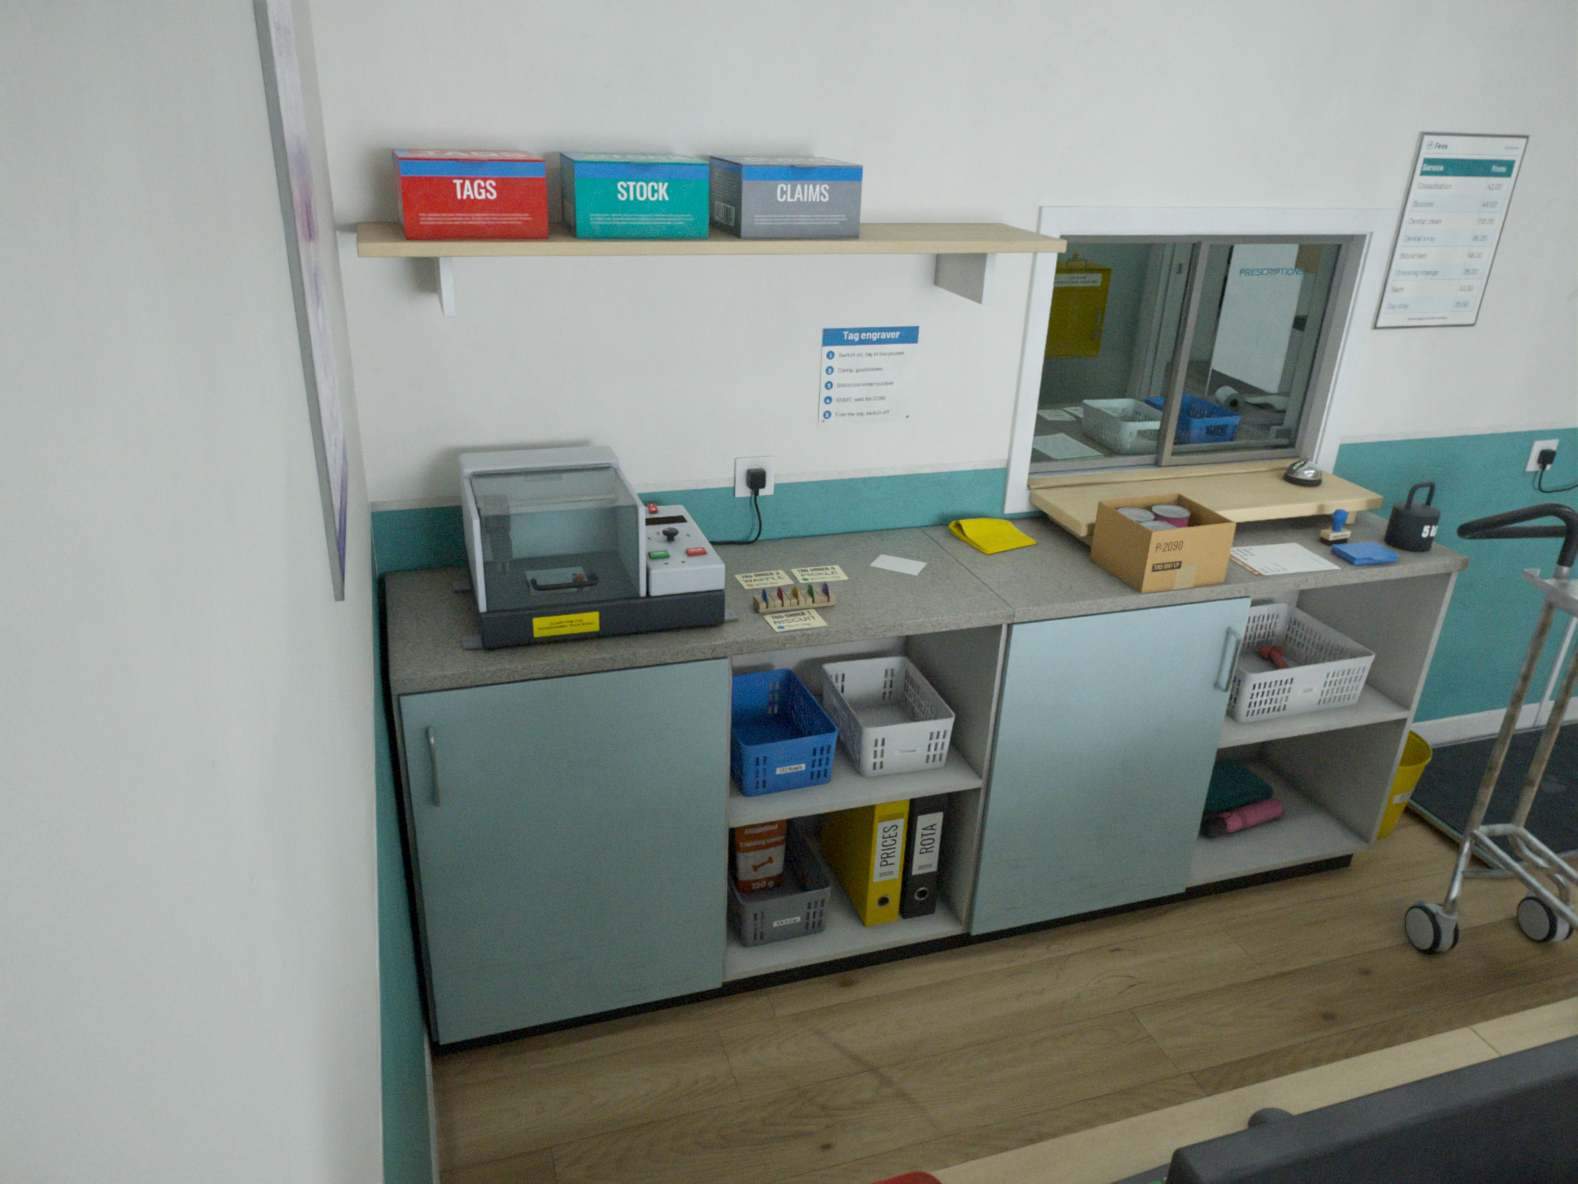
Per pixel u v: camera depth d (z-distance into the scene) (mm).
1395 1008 2498
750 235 1965
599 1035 2338
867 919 2498
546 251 1842
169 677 333
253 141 729
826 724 2332
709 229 2060
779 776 2272
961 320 2401
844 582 2264
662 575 1986
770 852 2565
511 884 2078
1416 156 2580
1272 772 3141
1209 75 2352
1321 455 2844
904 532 2524
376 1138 878
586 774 2033
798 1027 2379
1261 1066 2334
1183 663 2380
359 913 939
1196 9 2286
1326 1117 680
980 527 2511
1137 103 2327
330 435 1063
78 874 232
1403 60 2479
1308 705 2661
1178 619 2326
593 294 2142
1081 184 2361
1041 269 2393
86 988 230
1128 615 2280
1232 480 2722
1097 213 2381
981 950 2611
